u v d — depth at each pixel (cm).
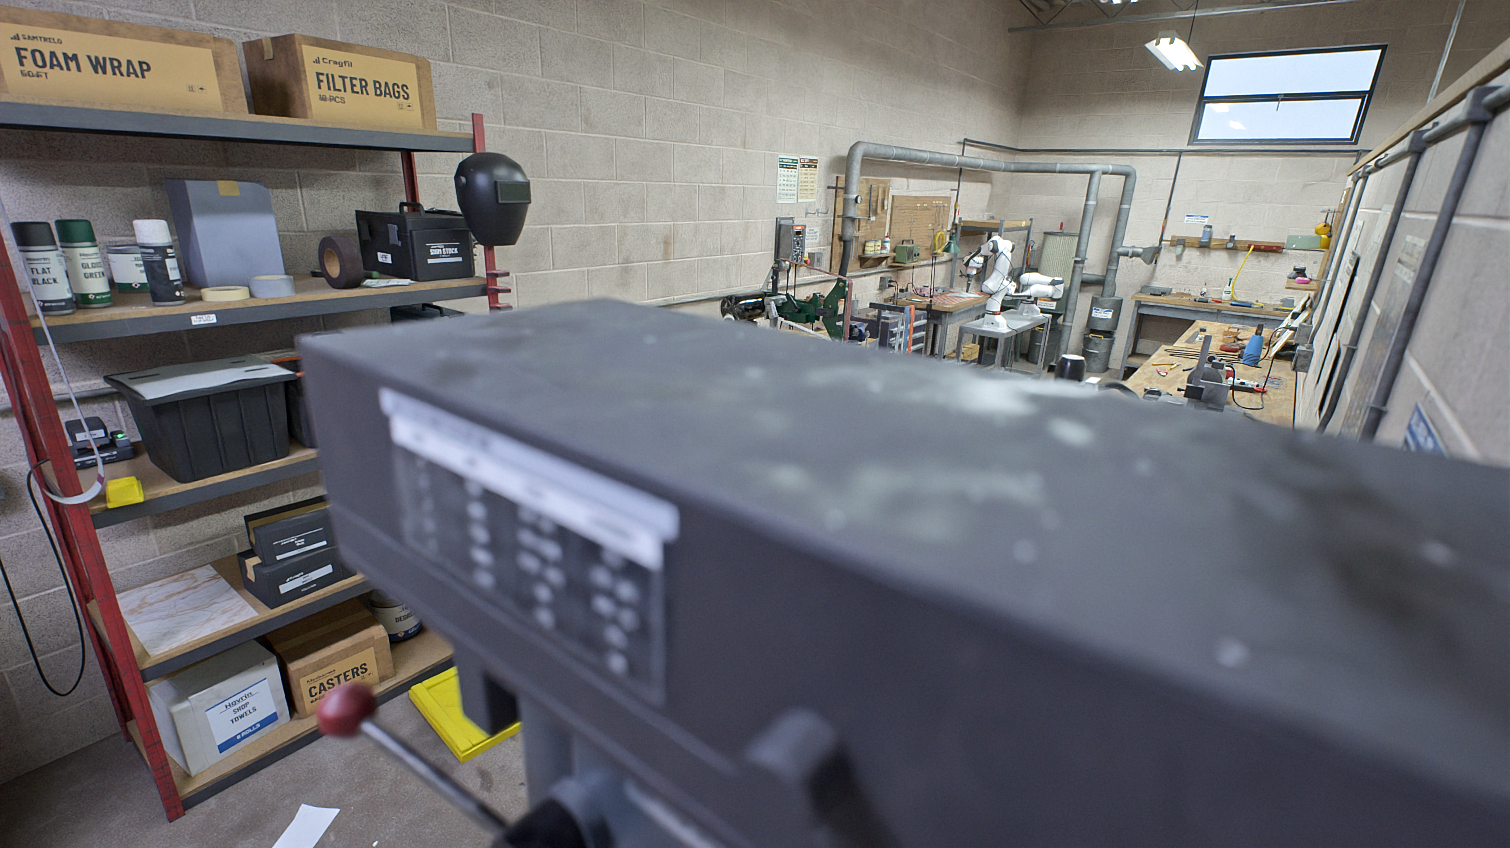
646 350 39.5
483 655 34.7
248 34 213.3
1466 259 88.1
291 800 206.1
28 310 162.9
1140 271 724.9
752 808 20.5
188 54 167.6
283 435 199.4
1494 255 76.4
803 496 21.7
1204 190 674.8
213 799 205.4
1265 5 555.9
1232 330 486.7
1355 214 294.1
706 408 29.8
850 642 19.5
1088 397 33.6
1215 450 27.1
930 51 560.8
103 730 225.1
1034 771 16.8
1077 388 35.1
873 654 19.1
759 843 24.5
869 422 28.8
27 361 153.2
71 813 199.4
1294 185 632.8
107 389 204.1
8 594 199.5
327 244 203.3
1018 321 613.9
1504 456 57.0
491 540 31.0
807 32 429.9
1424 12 558.1
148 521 222.0
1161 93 677.1
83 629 215.0
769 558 20.6
